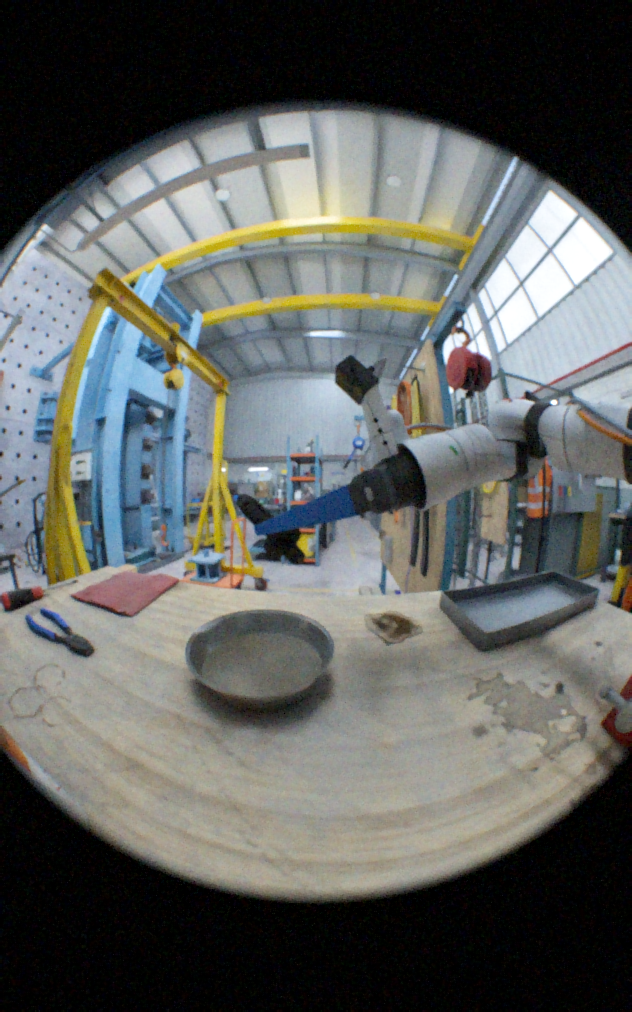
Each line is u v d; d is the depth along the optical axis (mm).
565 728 54
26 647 102
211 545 4557
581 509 1576
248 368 13086
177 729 112
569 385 2221
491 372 594
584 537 1657
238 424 14048
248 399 13904
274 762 100
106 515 2182
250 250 4477
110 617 251
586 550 1615
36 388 2413
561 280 1353
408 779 77
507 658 179
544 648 168
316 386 13553
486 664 182
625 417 69
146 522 3840
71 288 2114
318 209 3070
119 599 296
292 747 116
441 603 330
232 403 14029
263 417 13874
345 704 165
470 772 66
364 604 379
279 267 5510
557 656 144
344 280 6057
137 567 2704
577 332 1624
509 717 101
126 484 3850
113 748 65
